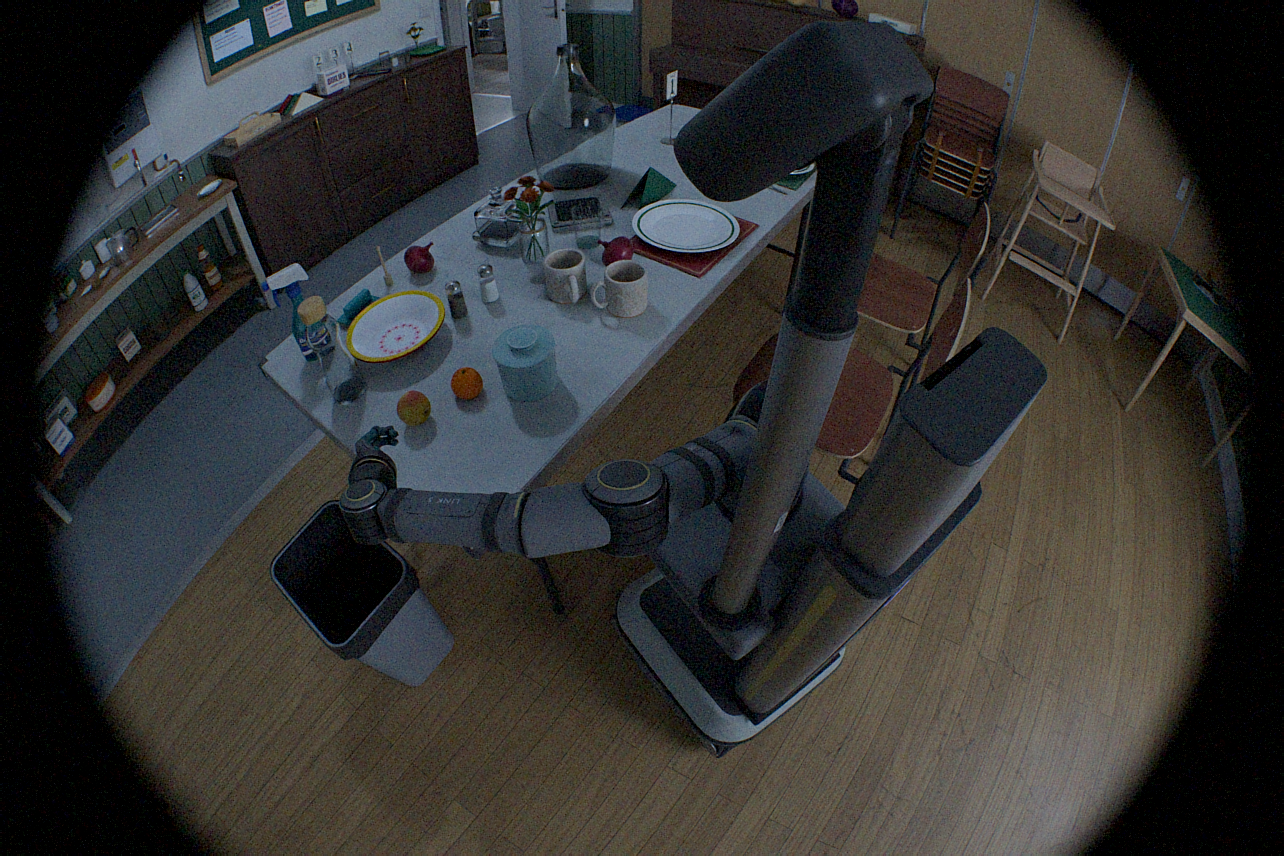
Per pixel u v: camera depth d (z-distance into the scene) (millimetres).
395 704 1273
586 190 1461
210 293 2127
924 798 1087
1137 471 1735
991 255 2640
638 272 1093
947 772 1125
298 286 921
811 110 212
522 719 1276
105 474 1689
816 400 396
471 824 1079
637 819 1113
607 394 972
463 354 1039
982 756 1136
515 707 1296
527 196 1066
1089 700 1172
